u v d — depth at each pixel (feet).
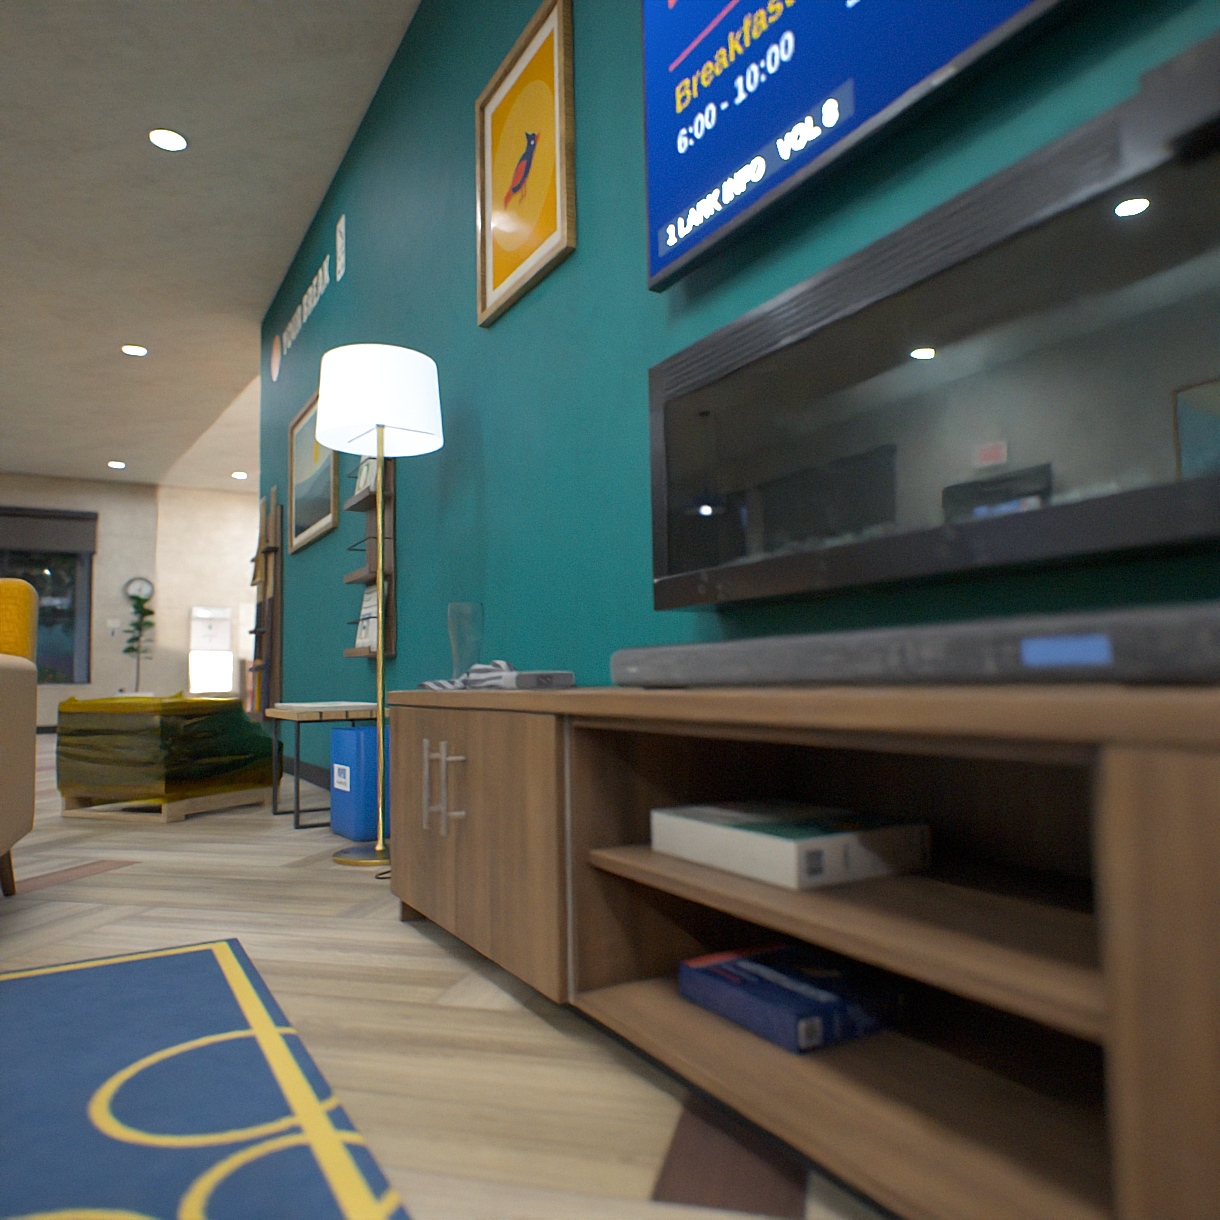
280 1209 2.892
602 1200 2.937
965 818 3.927
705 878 3.573
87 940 6.083
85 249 17.085
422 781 5.853
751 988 3.737
